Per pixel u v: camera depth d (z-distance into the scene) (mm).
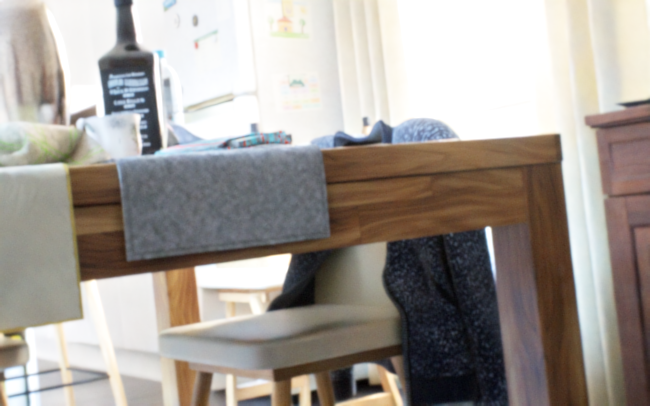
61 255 1136
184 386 2579
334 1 3758
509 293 1576
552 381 1531
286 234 1288
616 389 2803
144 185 1191
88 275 1162
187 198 1218
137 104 1448
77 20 5539
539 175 1551
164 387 2629
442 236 1955
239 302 3348
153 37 4785
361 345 1862
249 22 3659
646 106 2412
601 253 2818
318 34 3805
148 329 4460
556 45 2896
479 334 1912
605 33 2768
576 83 2831
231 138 1311
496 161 1504
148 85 1450
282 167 1294
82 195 1159
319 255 2248
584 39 2853
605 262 2820
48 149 1189
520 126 3369
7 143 1180
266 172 1281
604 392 2866
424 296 1946
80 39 5523
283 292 2260
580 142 2824
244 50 3628
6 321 1099
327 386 2247
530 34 2968
